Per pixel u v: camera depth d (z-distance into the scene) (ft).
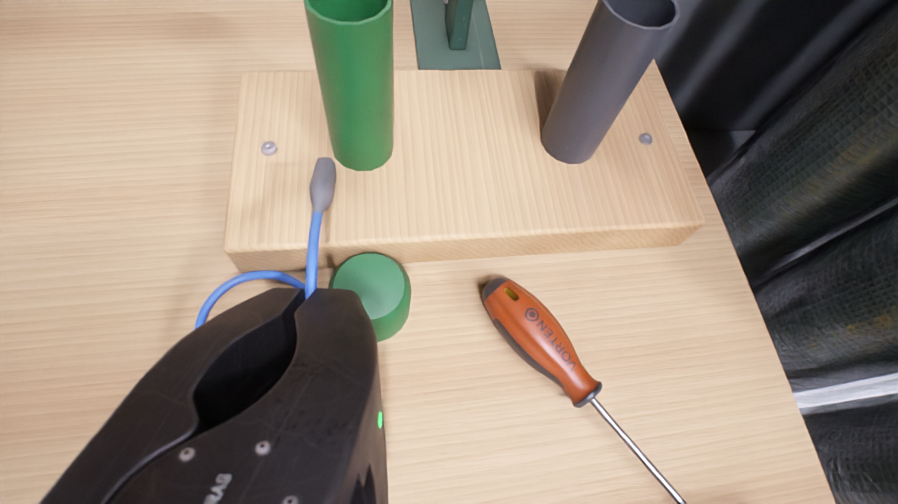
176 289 0.772
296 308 0.569
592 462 0.723
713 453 0.749
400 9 1.133
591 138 0.785
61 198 0.820
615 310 0.842
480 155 0.837
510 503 0.686
